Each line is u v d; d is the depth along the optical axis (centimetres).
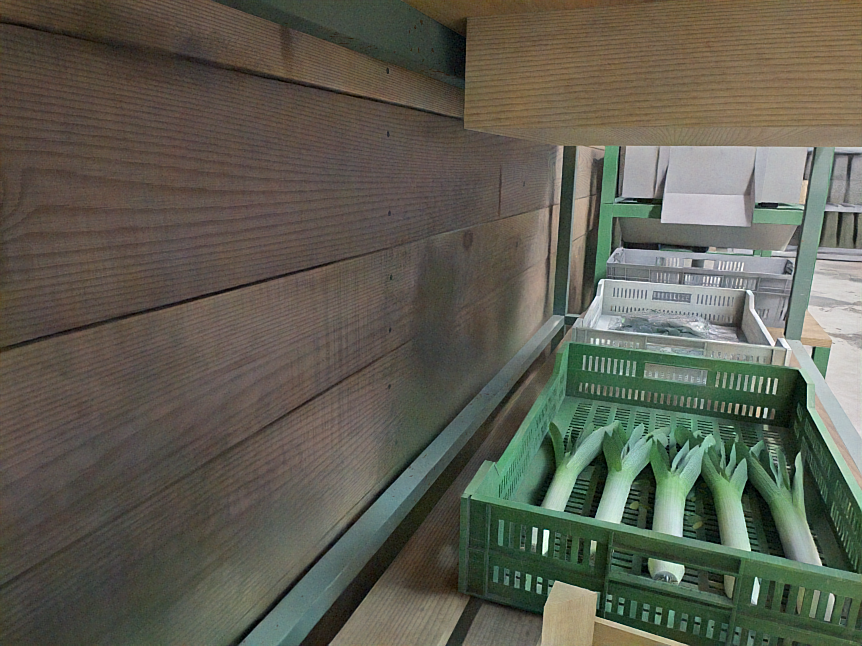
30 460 39.6
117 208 43.5
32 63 36.8
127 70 43.0
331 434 75.7
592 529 56.0
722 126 67.4
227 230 54.4
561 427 101.1
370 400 84.7
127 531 47.6
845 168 482.3
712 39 65.8
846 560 66.4
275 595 68.2
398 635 57.6
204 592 56.8
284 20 52.6
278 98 58.9
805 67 63.2
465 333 120.4
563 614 47.0
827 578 49.2
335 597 68.8
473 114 77.9
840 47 61.6
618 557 67.4
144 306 46.8
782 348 110.6
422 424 104.1
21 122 36.6
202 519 55.5
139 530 48.7
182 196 49.1
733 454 86.2
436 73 82.0
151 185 46.1
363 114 74.3
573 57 71.7
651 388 108.8
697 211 222.3
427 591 63.6
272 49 57.6
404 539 101.5
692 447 88.3
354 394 80.2
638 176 238.5
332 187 69.7
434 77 85.7
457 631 87.4
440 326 107.0
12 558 39.2
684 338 116.4
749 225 210.8
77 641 44.3
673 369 118.9
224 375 56.3
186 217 49.7
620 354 109.4
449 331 111.6
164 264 48.1
